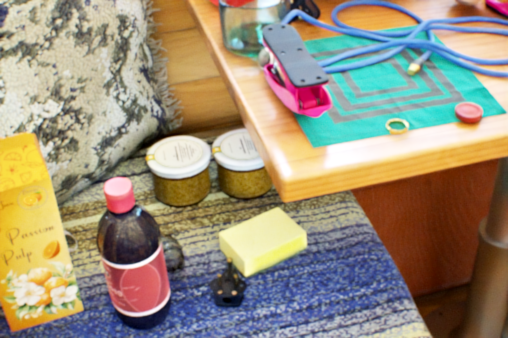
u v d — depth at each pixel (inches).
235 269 35.10
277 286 35.27
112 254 30.12
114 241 29.78
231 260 34.44
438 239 57.84
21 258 31.28
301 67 28.48
